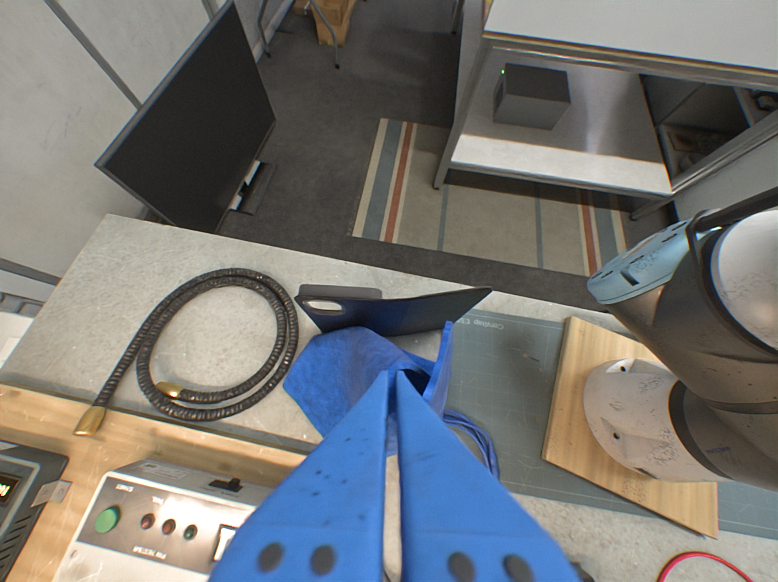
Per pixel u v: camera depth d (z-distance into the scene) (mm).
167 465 277
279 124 1688
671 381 259
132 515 231
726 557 284
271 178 1534
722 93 1438
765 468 189
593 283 229
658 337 200
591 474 295
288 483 63
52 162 955
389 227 1436
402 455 74
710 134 1618
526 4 756
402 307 231
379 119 1729
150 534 227
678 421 238
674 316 181
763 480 195
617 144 1395
